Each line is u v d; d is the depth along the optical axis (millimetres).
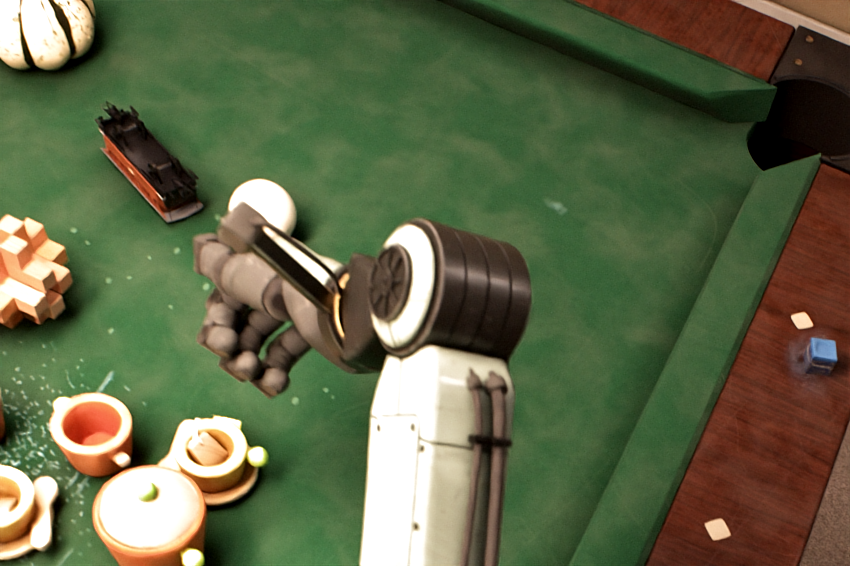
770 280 1059
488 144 1143
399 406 605
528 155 1145
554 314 1048
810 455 964
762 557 904
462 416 593
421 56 1190
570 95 1201
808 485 948
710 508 919
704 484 929
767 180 1127
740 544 906
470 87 1180
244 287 720
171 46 1131
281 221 991
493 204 1103
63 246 987
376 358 652
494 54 1212
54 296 919
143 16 1145
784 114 1251
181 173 1007
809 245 1090
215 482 869
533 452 968
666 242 1119
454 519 596
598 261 1090
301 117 1115
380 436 617
